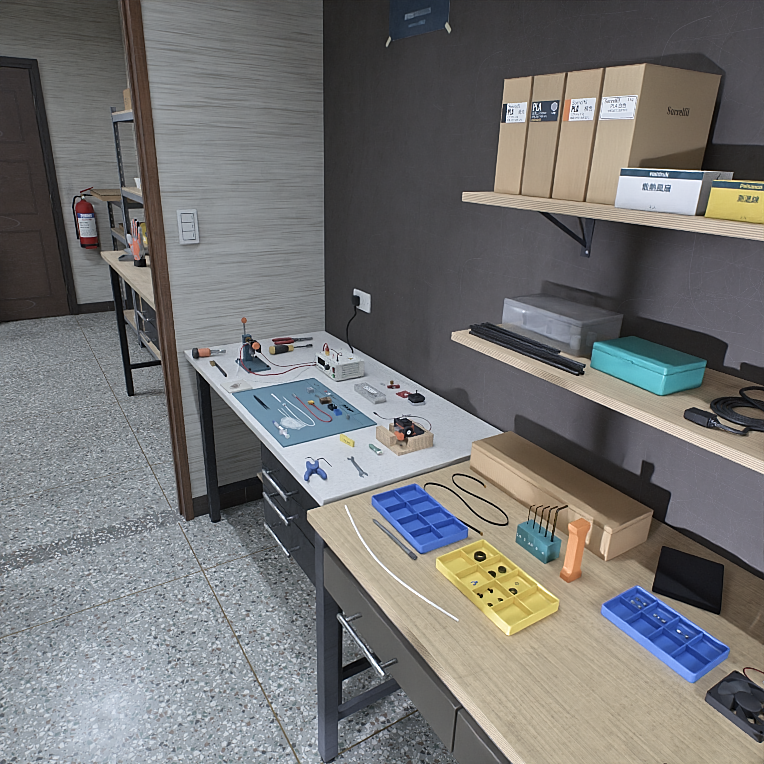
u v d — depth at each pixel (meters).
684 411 0.902
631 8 1.142
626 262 1.247
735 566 1.139
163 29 1.873
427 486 1.380
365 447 1.552
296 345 2.336
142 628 1.935
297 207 2.306
